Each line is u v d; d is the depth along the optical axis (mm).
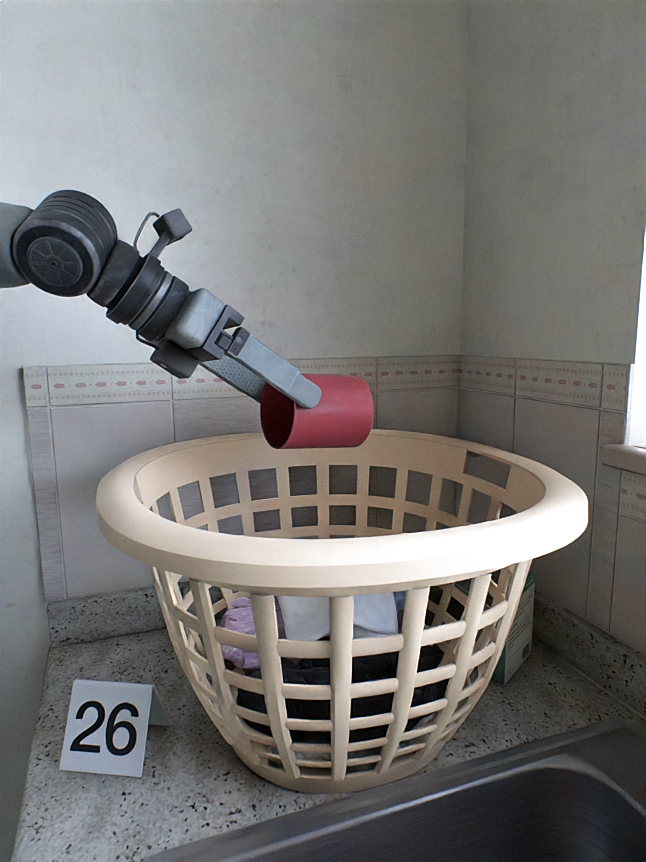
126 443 792
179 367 547
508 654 695
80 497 782
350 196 853
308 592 417
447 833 536
